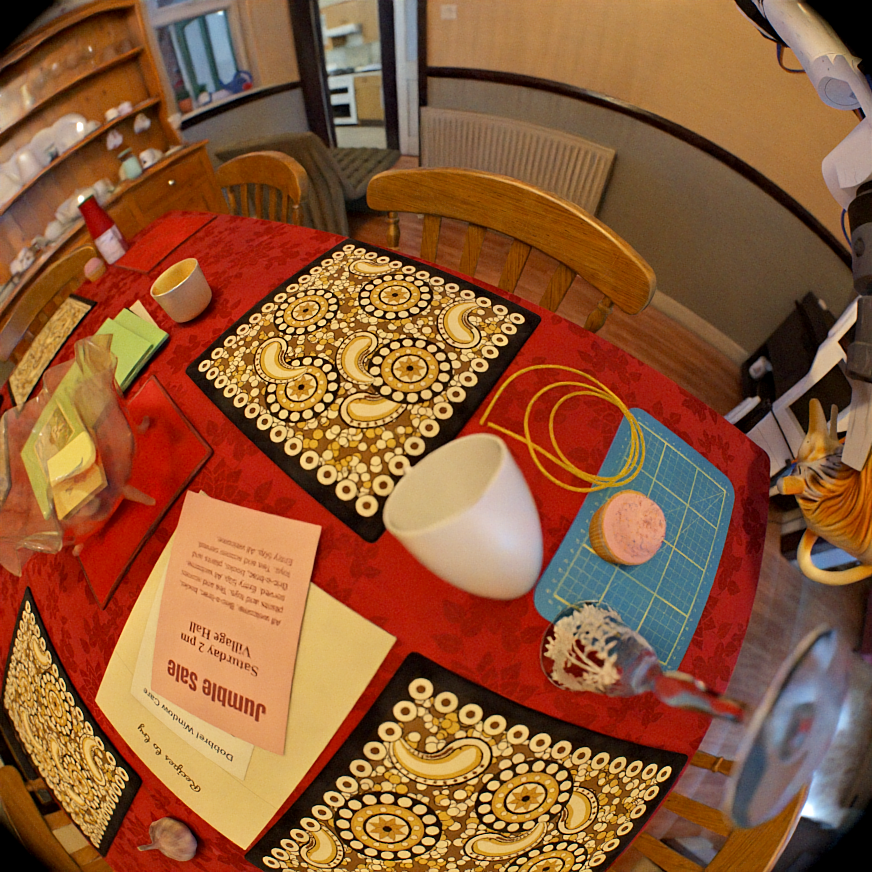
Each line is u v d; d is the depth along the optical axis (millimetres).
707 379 1264
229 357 331
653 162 875
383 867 109
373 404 301
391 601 230
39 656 146
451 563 162
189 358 339
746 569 223
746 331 1157
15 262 477
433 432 289
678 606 215
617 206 1168
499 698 192
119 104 486
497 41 703
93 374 314
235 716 173
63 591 198
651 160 873
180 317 342
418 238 1672
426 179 398
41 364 364
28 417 308
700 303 1260
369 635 215
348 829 131
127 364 317
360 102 2927
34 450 257
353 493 264
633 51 479
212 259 443
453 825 136
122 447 280
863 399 82
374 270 393
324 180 1175
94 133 457
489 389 308
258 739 166
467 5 558
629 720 175
